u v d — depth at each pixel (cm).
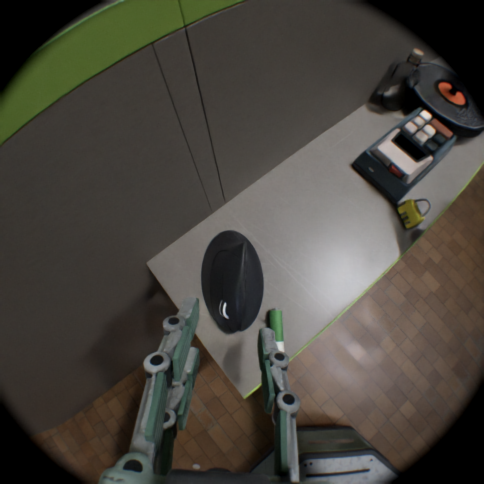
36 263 18.5
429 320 91.1
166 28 11.6
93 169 15.8
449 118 30.9
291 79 21.4
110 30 10.0
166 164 20.1
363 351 89.9
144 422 10.0
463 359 85.0
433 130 29.8
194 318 18.3
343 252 29.7
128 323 44.8
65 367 40.6
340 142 34.6
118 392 91.2
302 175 33.3
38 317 24.0
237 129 22.5
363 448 59.8
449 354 86.3
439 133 30.0
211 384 90.3
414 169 27.6
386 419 81.7
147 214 23.6
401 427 80.1
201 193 27.0
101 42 10.2
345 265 29.2
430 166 29.0
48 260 19.2
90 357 45.5
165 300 48.7
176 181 22.7
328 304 28.0
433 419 79.4
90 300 29.0
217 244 29.3
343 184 32.5
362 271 28.9
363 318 93.6
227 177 28.0
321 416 84.2
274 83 20.5
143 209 22.7
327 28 18.5
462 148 33.3
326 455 59.1
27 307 21.6
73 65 10.2
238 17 13.5
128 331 48.6
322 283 28.8
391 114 35.8
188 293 29.5
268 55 17.5
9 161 11.5
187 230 31.6
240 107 20.4
